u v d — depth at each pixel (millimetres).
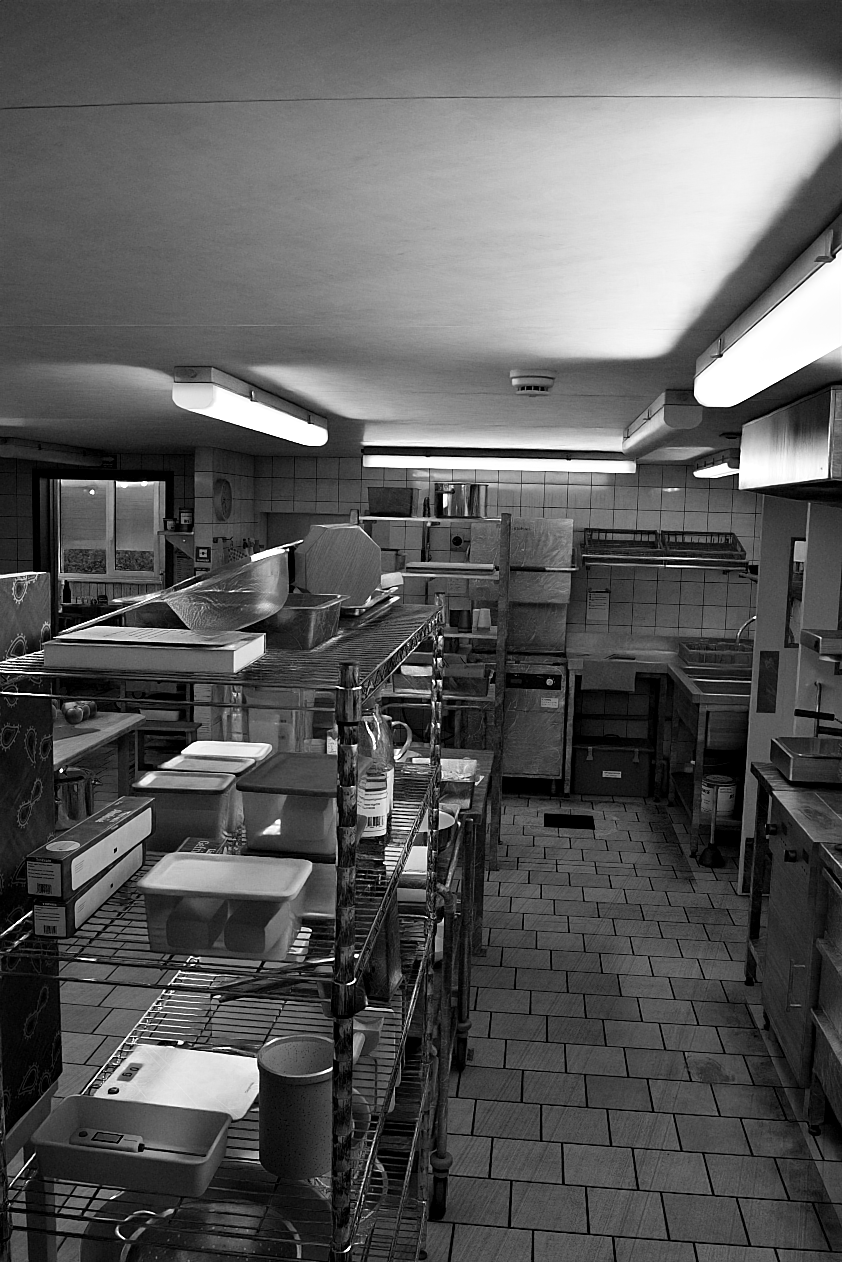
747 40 815
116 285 1817
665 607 7465
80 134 1068
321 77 915
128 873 1630
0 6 785
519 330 2170
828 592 4176
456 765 3817
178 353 2620
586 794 7112
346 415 4237
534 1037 3766
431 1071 2545
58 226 1431
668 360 2521
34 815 1700
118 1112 1571
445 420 4349
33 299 1952
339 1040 1312
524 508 7488
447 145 1082
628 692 7560
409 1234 2695
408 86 931
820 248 1349
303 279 1742
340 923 1295
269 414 3444
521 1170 2981
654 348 2350
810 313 1412
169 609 1591
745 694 6225
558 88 926
